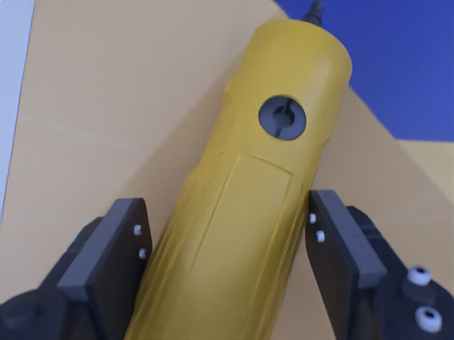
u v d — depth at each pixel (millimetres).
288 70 91
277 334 117
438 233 133
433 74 148
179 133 127
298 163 86
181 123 128
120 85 128
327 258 75
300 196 88
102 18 133
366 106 140
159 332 72
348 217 76
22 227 113
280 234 82
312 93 91
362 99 141
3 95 121
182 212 85
